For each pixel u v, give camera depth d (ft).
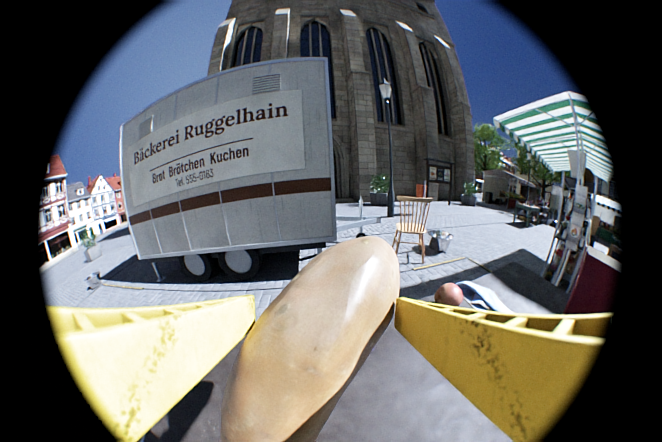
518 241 8.121
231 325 0.170
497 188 31.141
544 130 2.342
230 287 5.993
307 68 3.915
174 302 4.667
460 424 0.347
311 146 5.026
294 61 3.723
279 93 4.142
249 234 5.716
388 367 0.841
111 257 8.758
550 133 2.207
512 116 2.853
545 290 0.914
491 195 29.333
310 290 0.217
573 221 1.300
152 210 4.567
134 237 4.670
